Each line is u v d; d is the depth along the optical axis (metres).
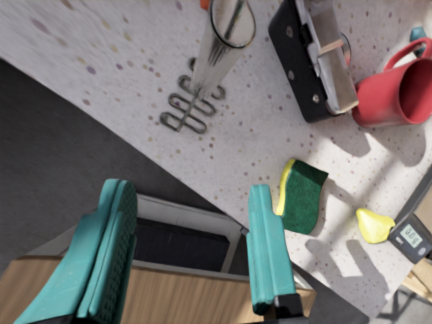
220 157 0.334
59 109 0.931
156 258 0.961
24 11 0.247
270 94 0.339
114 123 0.276
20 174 0.945
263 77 0.329
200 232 1.073
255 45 0.314
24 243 0.998
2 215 0.963
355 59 0.375
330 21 0.259
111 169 1.031
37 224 0.992
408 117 0.368
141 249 0.929
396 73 0.311
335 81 0.281
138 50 0.269
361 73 0.386
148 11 0.267
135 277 0.426
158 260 0.966
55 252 0.394
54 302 0.087
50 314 0.086
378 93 0.334
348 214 0.451
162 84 0.285
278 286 0.108
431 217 0.496
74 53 0.255
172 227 1.010
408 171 0.484
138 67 0.272
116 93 0.271
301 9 0.251
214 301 0.501
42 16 0.249
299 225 0.383
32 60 0.250
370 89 0.347
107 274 0.097
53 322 0.083
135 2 0.263
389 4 0.375
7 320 0.381
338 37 0.266
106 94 0.268
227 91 0.316
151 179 1.104
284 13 0.270
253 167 0.356
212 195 0.343
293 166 0.353
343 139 0.404
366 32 0.371
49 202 0.984
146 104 0.284
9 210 0.963
